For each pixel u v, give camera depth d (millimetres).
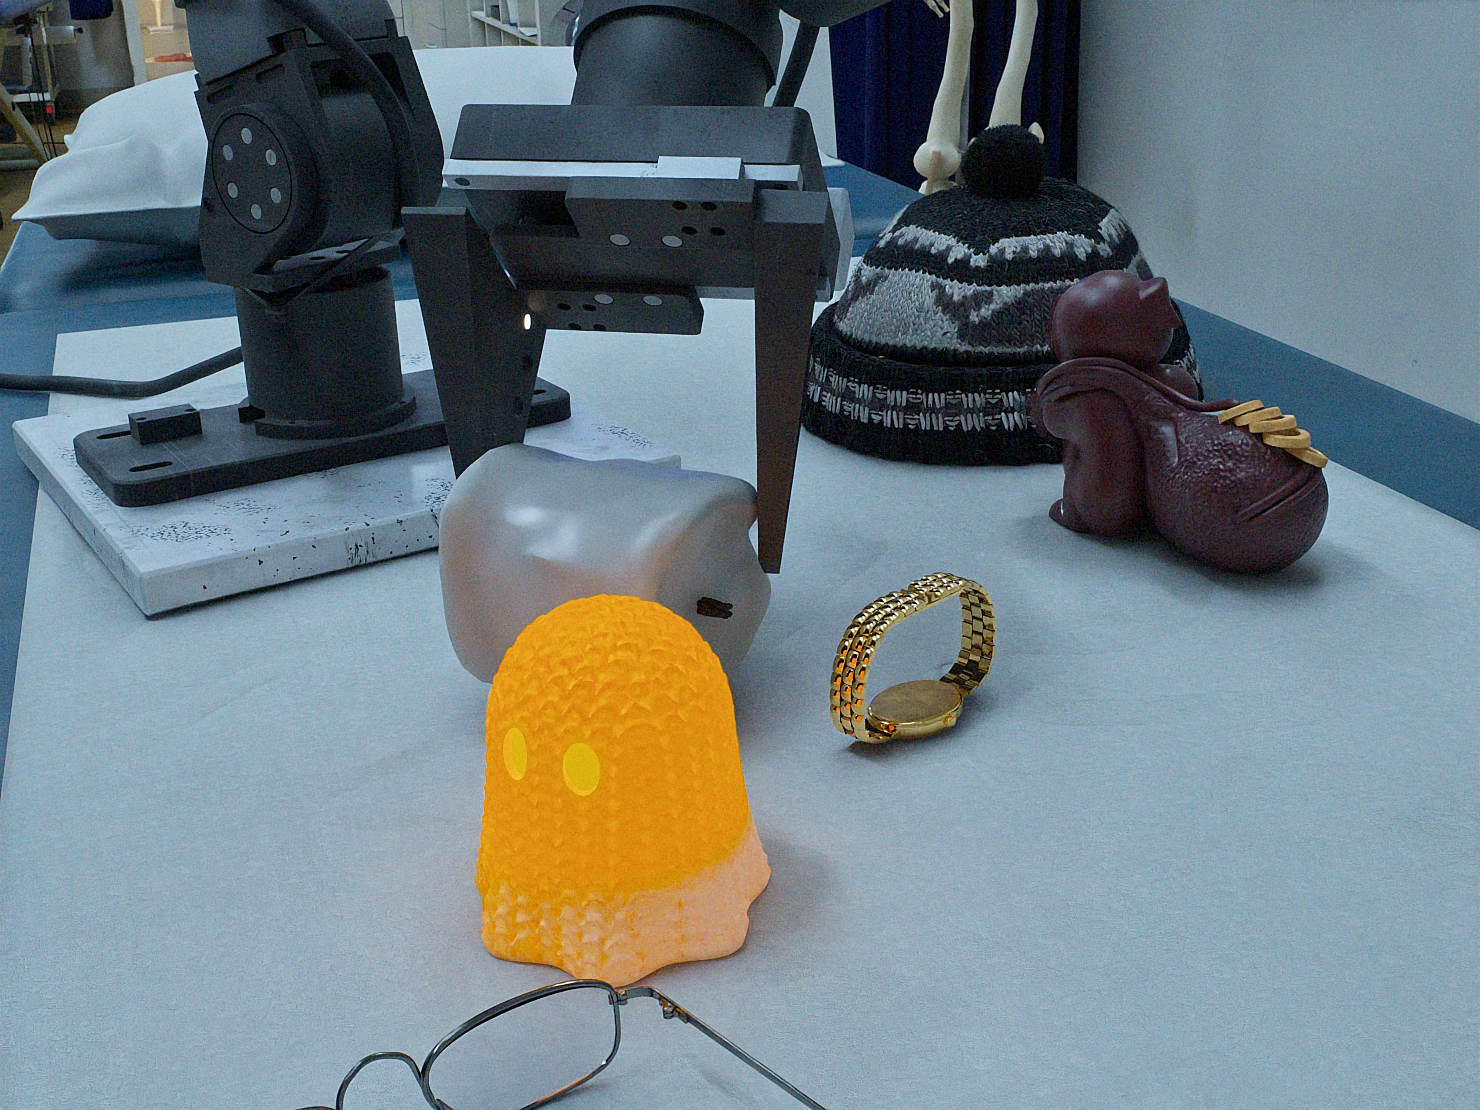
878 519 631
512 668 370
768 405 456
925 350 694
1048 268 696
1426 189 2061
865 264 732
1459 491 657
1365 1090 332
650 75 468
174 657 533
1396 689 493
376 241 647
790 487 478
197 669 524
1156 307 592
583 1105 333
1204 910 391
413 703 498
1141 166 2692
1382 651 517
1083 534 613
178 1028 360
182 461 630
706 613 470
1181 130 2567
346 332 644
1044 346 689
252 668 523
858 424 698
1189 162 2557
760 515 468
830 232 494
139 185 1060
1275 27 2308
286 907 400
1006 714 484
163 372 848
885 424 689
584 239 466
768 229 439
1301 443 549
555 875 366
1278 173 2345
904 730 467
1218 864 409
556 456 485
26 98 7231
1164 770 452
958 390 680
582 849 362
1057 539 609
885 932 385
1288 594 558
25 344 919
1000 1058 344
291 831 433
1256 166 2393
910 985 367
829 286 498
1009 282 690
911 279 705
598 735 356
